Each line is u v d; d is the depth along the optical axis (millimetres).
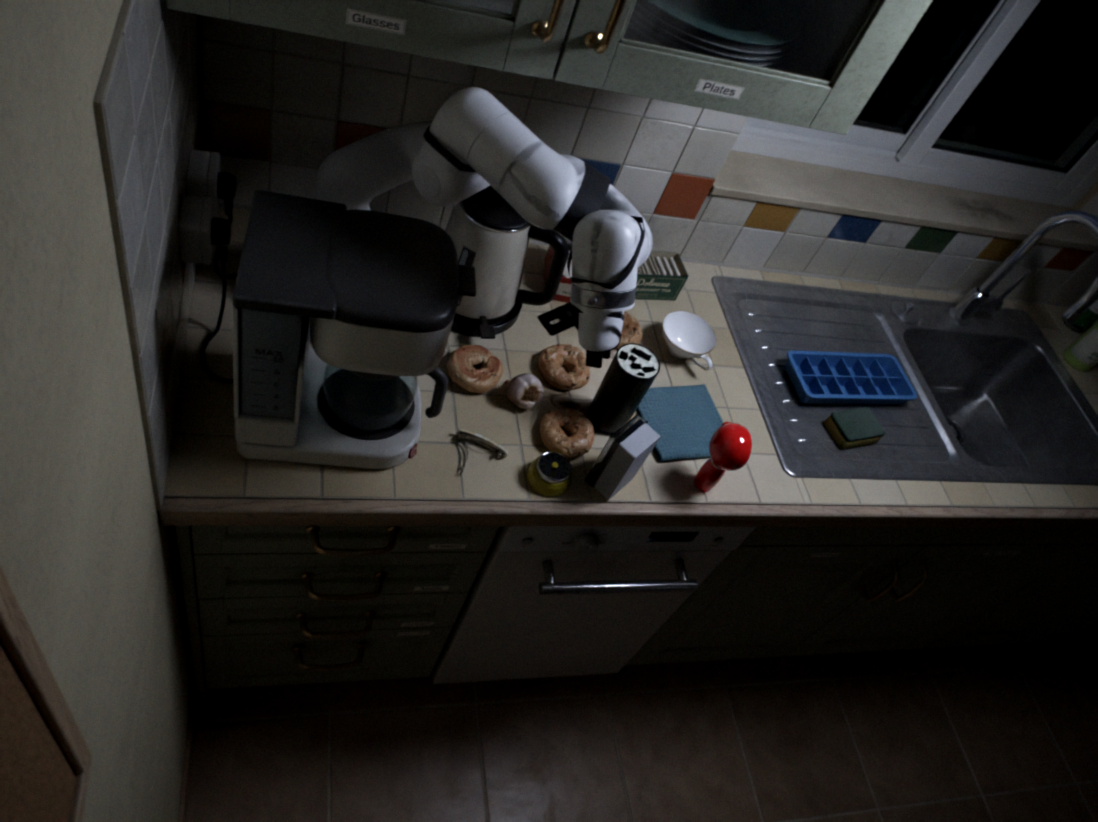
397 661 1733
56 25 512
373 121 1345
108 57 651
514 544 1349
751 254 1737
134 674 953
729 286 1704
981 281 1933
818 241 1737
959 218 1772
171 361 1077
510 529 1308
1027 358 1927
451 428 1279
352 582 1409
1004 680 2445
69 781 597
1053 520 1574
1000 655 2499
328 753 1793
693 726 2073
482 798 1826
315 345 999
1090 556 1888
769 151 1686
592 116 1404
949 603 2002
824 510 1401
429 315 964
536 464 1249
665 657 1986
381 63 1268
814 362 1616
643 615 1706
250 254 940
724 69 1007
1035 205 1919
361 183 1152
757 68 1017
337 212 1025
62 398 573
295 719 1814
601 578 1523
